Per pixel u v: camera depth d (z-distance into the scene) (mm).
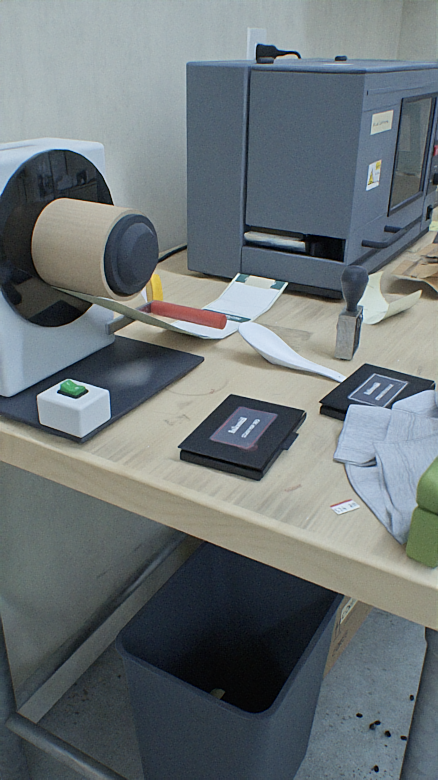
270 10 1320
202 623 1152
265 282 974
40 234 622
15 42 820
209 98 932
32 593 1107
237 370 760
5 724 990
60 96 903
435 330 874
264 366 770
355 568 488
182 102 1142
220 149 953
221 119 935
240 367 767
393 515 503
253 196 957
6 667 957
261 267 993
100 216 604
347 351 778
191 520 555
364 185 913
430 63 1060
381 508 532
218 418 632
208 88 928
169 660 1073
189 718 899
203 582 1126
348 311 774
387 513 527
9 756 1022
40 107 878
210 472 579
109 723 1222
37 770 1142
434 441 578
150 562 1289
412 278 1068
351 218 900
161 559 1307
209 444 591
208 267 1039
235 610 1171
